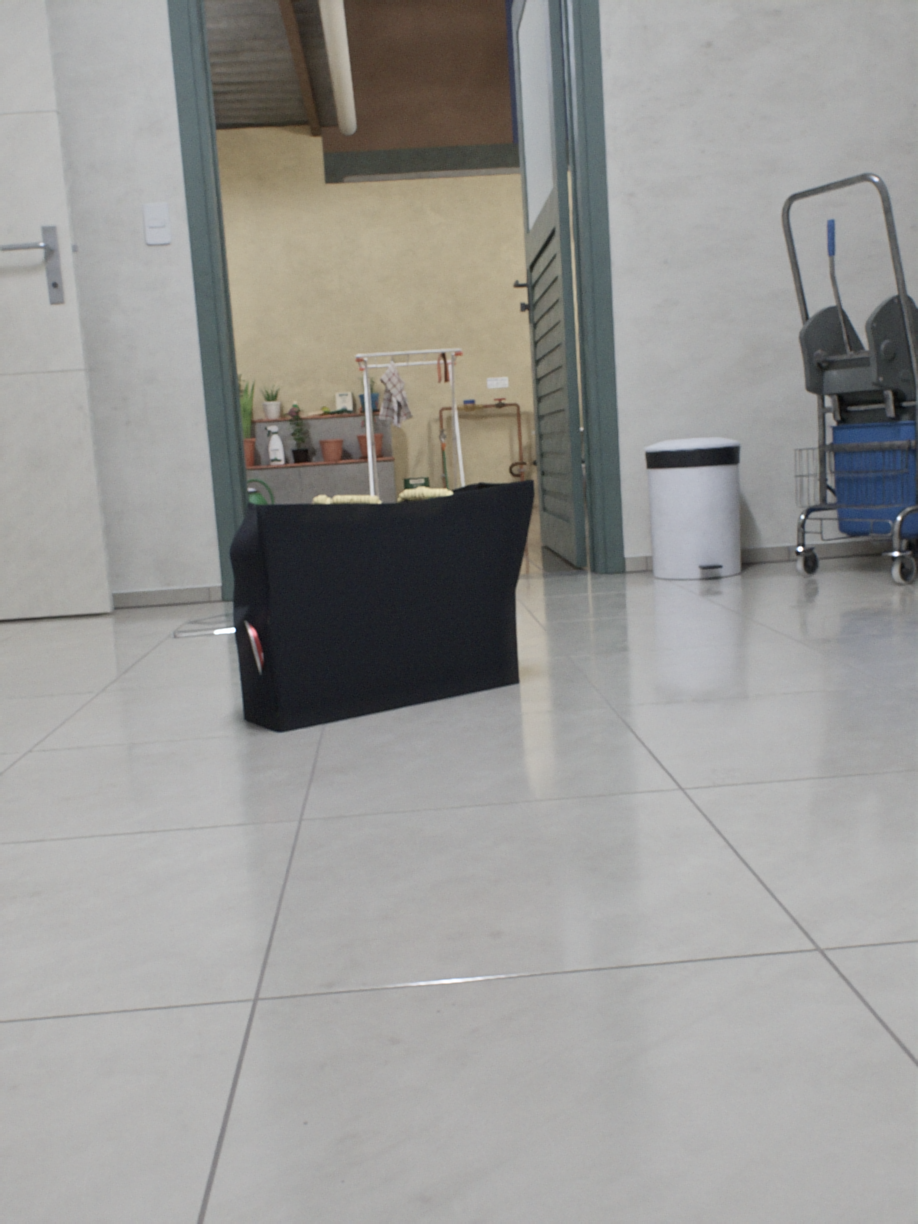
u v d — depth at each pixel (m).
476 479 8.486
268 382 8.303
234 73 7.021
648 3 3.395
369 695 1.872
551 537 4.436
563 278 3.648
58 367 3.292
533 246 4.359
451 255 8.258
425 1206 0.647
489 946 0.978
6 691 2.288
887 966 0.896
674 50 3.417
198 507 3.516
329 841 1.271
